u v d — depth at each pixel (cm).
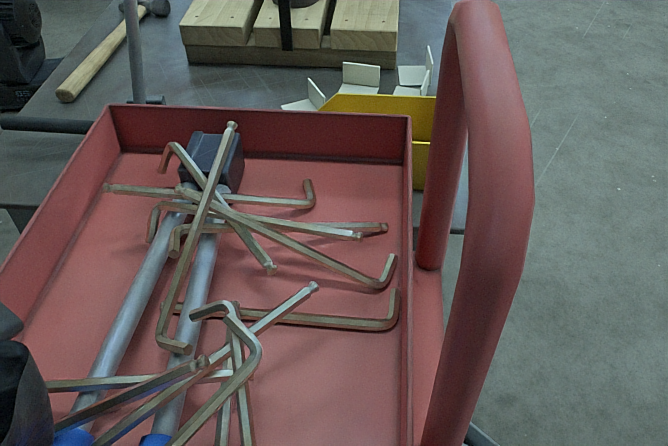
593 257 148.0
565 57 220.3
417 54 99.6
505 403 119.8
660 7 251.0
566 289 140.8
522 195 21.3
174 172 58.6
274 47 94.3
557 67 215.1
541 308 136.9
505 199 21.2
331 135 57.9
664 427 115.4
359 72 90.6
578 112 194.1
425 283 48.5
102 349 40.9
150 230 50.1
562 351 128.4
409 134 53.4
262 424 39.5
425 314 46.3
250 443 34.8
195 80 94.5
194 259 50.2
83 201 53.7
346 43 92.5
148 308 46.5
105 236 52.3
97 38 105.6
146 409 36.3
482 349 25.8
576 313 135.7
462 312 24.5
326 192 56.2
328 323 44.5
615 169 172.8
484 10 28.6
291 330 44.9
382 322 44.3
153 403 36.5
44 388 30.6
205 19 93.8
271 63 97.2
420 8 112.4
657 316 134.7
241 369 36.1
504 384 122.9
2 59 181.7
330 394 41.0
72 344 44.2
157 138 60.2
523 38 231.3
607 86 205.5
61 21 248.0
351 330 44.8
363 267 49.4
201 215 44.4
